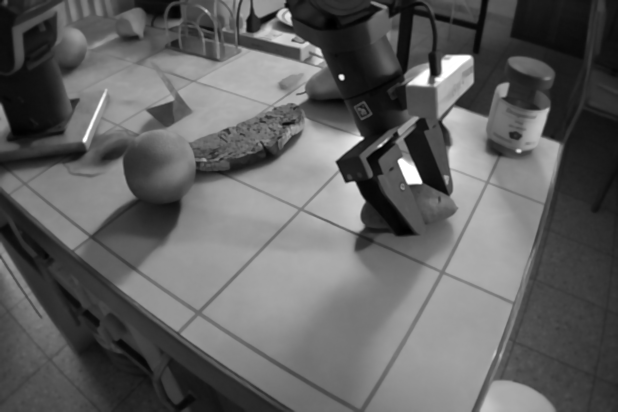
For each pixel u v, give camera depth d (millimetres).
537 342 1280
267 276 378
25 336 1304
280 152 520
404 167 495
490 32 3448
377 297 359
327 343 327
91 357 1264
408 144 425
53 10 478
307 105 605
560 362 1214
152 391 1188
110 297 380
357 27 334
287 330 336
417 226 376
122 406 1144
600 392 1115
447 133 550
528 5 3118
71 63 714
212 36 886
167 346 355
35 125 530
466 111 594
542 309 1377
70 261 404
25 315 1369
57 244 406
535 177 479
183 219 434
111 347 1089
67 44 689
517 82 456
